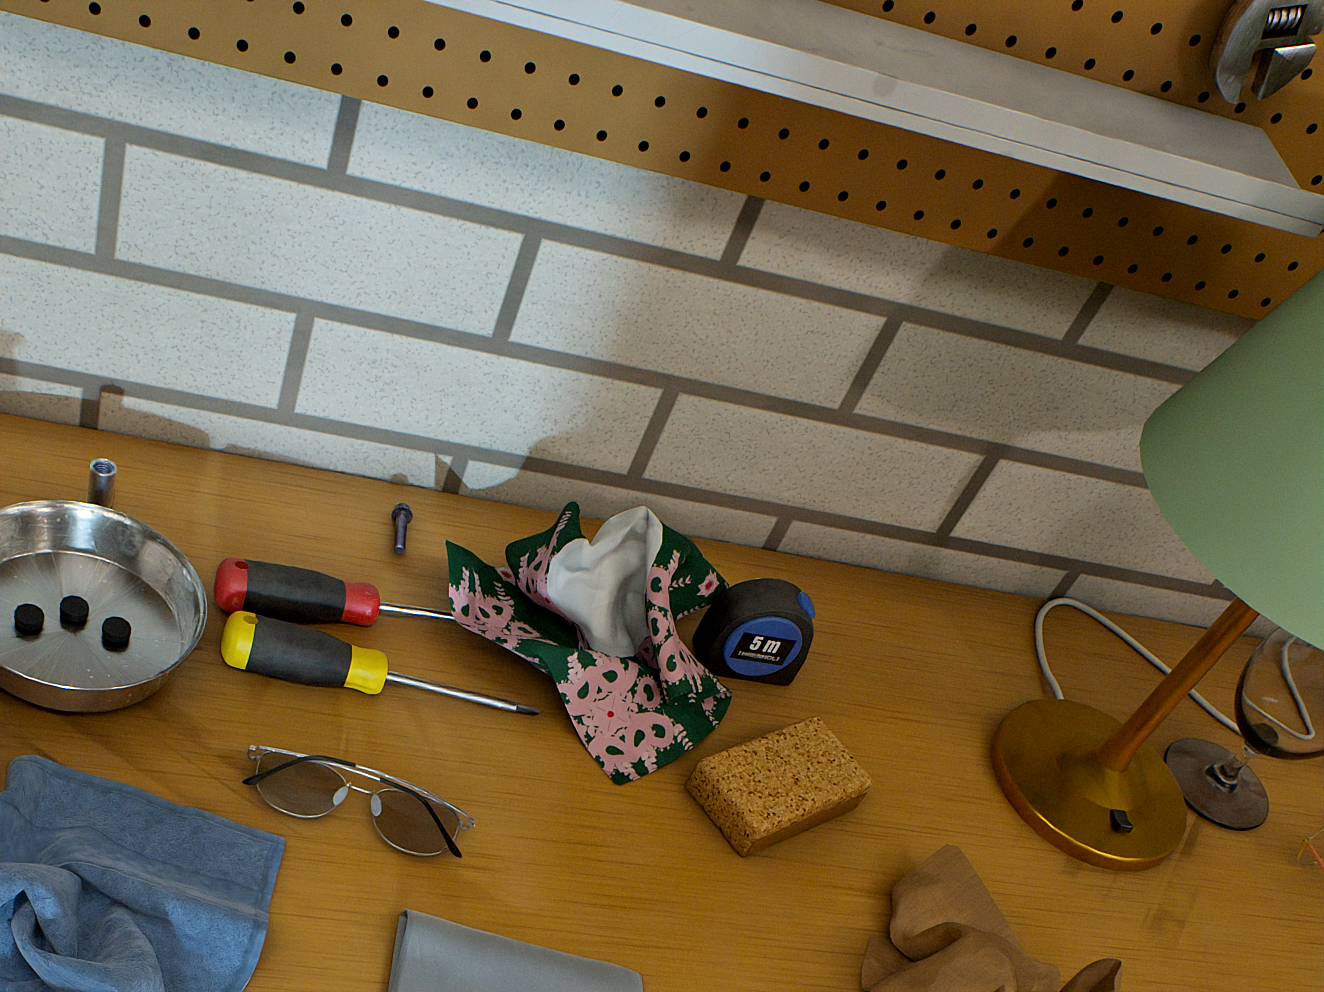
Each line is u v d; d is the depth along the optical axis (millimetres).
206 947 838
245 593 966
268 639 943
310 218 939
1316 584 853
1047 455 1132
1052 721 1135
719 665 1075
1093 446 1129
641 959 929
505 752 989
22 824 843
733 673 1083
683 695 1021
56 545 955
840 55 806
